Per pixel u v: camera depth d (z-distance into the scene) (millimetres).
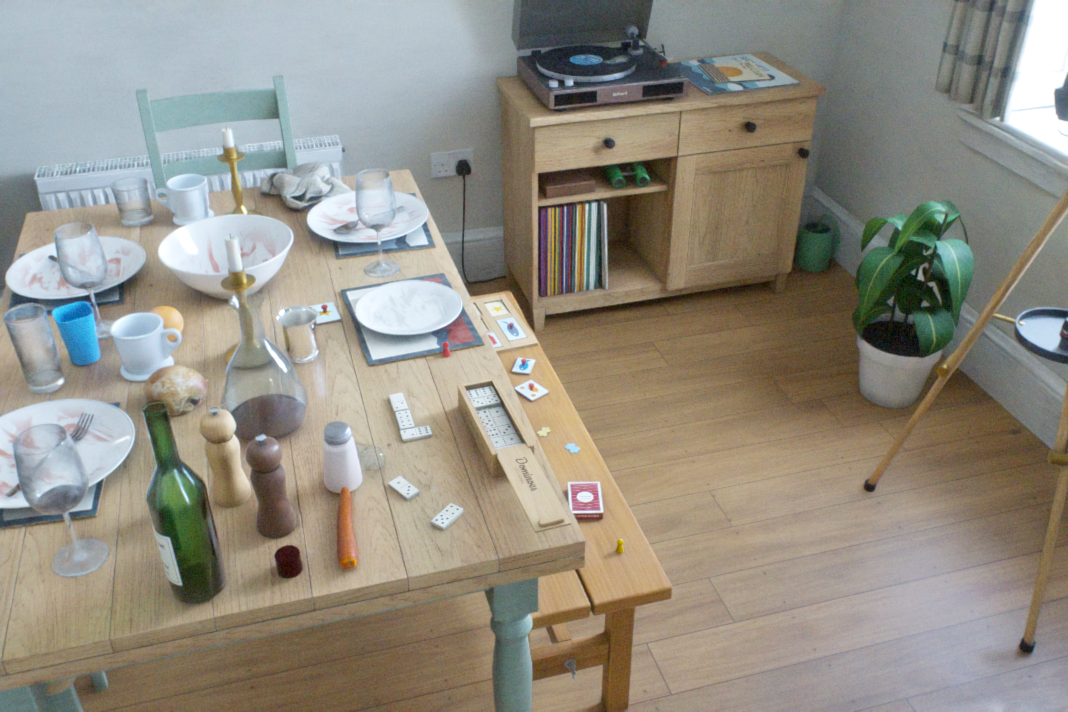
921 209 2682
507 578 1447
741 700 2135
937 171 3151
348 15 3066
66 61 2919
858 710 2112
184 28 2959
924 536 2543
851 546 2515
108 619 1332
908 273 2726
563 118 2952
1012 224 2870
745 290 3585
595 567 1829
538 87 3005
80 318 1778
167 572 1332
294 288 2066
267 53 3060
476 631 2296
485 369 1816
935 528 2567
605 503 1972
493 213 3553
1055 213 2058
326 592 1370
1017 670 2196
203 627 1339
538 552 1437
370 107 3234
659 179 3257
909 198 3309
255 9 2985
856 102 3512
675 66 3300
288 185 2377
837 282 3629
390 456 1612
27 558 1427
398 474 1575
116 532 1470
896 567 2454
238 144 3181
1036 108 2876
